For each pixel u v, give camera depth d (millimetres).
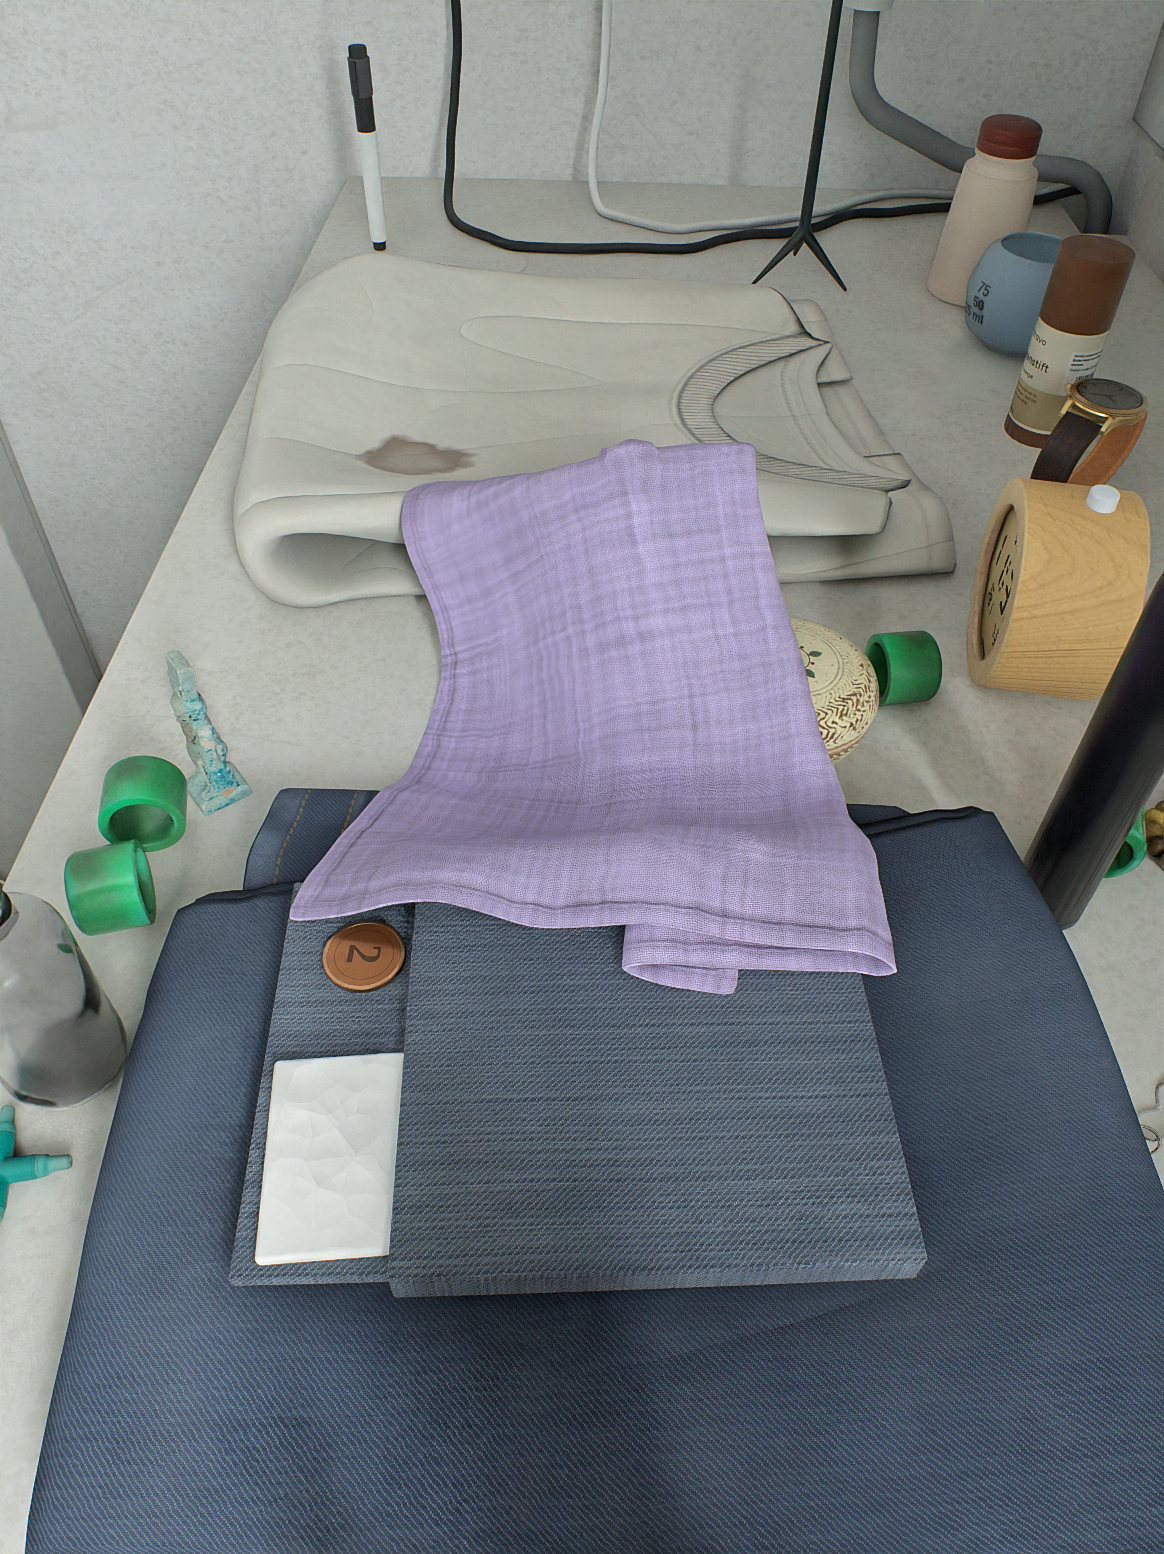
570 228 834
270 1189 281
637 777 417
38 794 1383
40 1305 311
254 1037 324
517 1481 260
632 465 418
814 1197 276
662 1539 252
